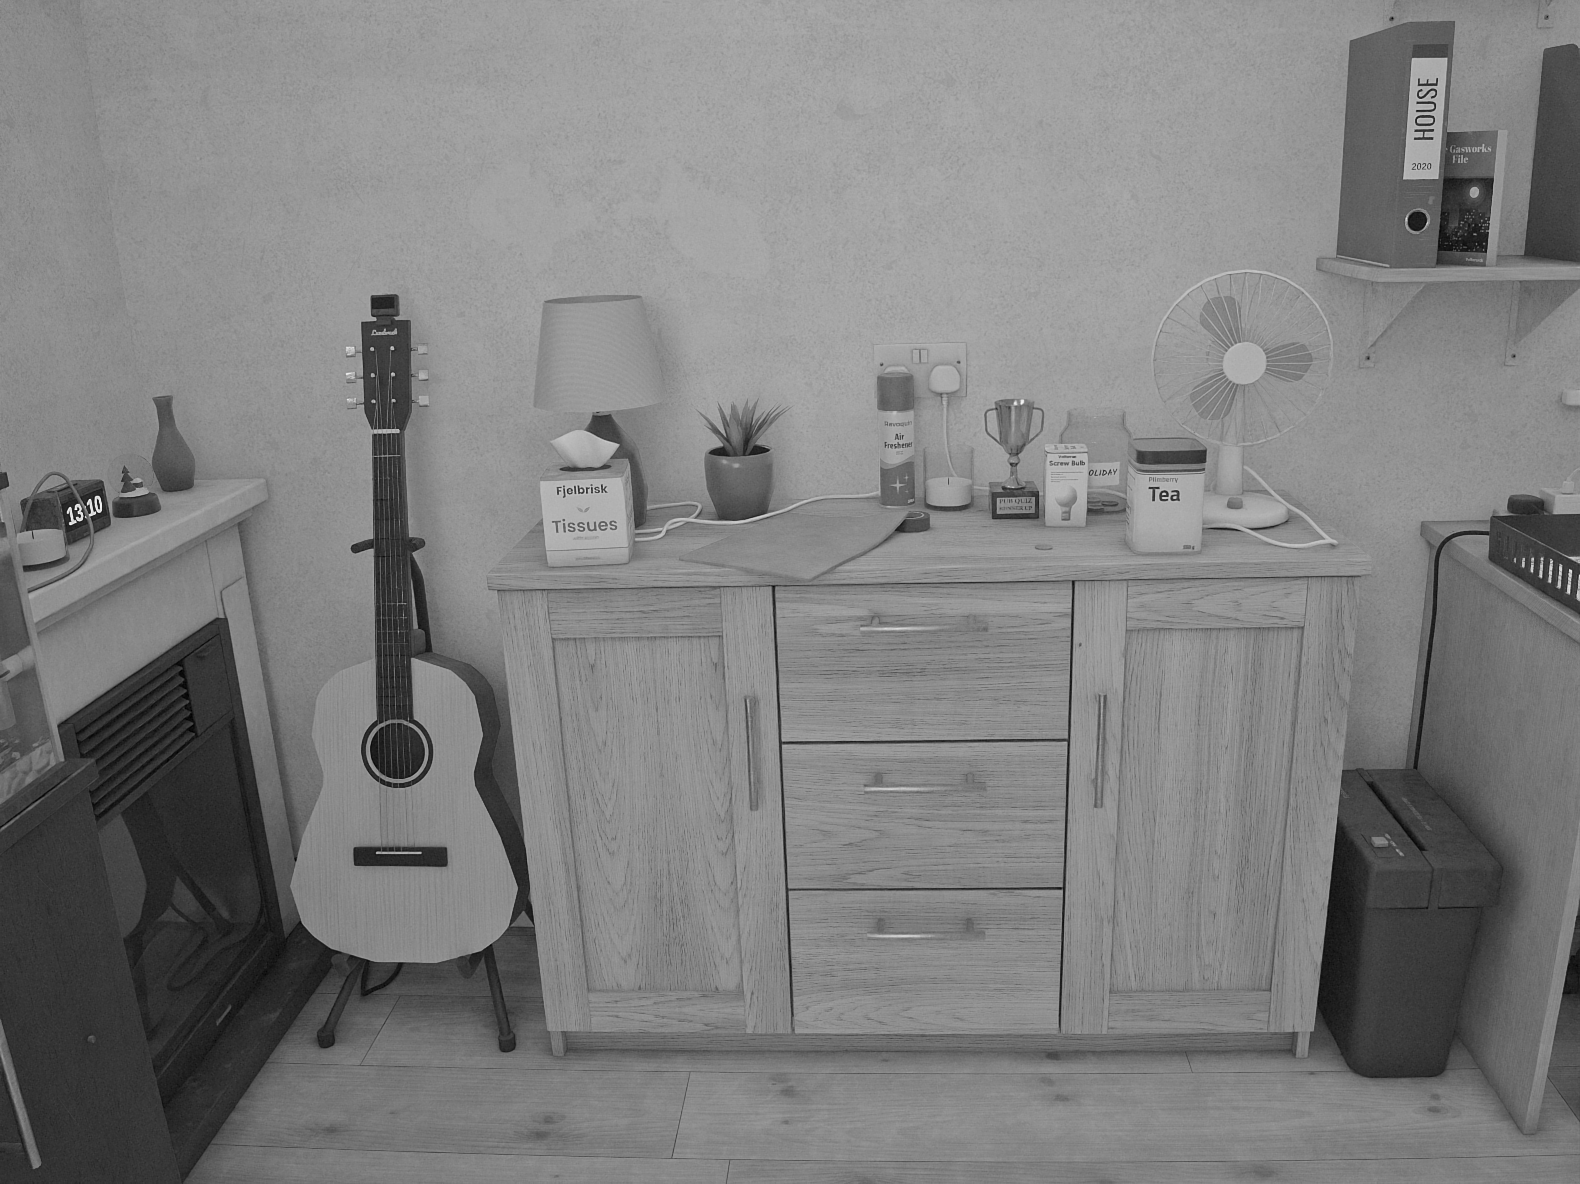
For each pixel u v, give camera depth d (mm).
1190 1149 1783
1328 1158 1751
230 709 2097
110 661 1786
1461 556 1942
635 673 1821
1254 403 2056
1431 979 1838
